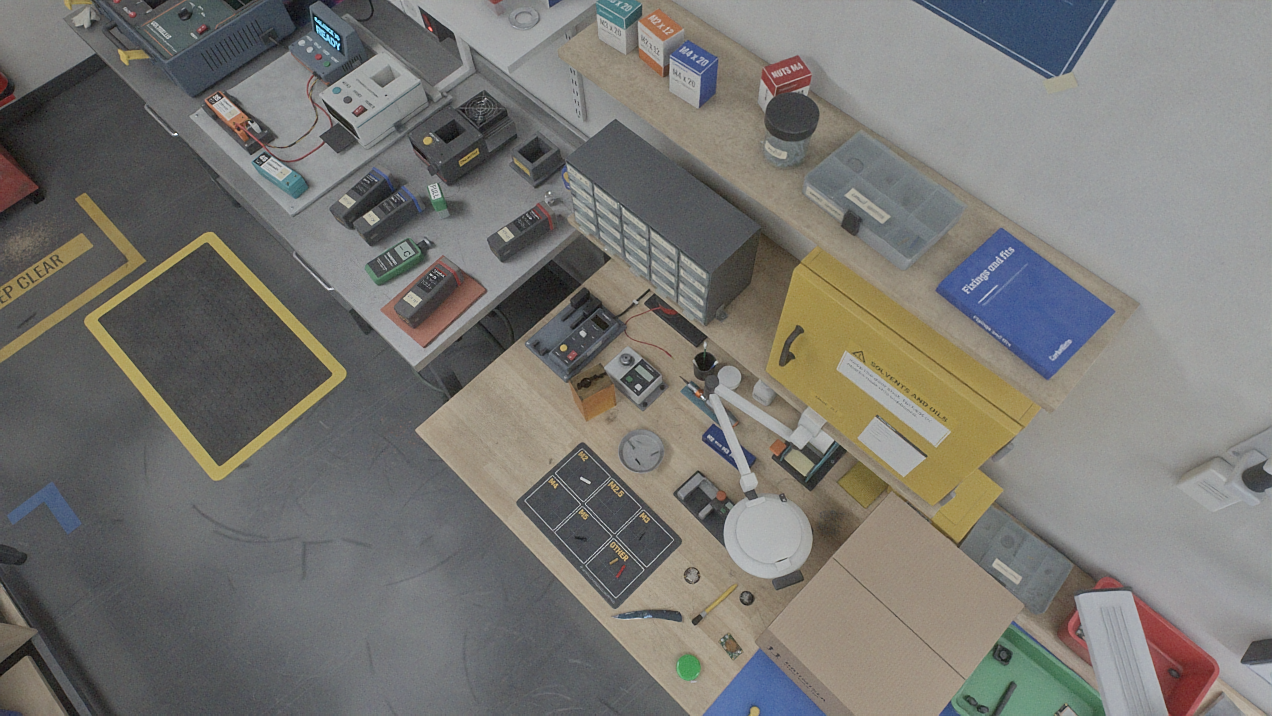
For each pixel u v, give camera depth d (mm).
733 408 1864
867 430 1394
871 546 1478
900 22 1073
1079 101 963
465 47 2078
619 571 1698
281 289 2931
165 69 2095
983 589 1439
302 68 2169
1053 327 1066
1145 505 1393
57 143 3266
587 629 2379
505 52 1438
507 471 1810
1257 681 1510
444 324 1812
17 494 2610
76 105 3356
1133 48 874
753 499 1576
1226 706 1545
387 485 2591
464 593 2434
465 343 2814
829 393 1403
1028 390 1051
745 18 1286
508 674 2330
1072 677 1542
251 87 2143
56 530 2553
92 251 3026
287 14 2183
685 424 1849
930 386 1151
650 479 1793
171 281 2954
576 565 1710
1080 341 1056
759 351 1572
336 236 1937
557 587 2435
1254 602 1360
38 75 3284
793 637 1411
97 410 2735
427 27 2115
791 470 1778
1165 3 820
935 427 1219
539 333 1946
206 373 2783
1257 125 836
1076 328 1064
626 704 2286
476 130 1963
